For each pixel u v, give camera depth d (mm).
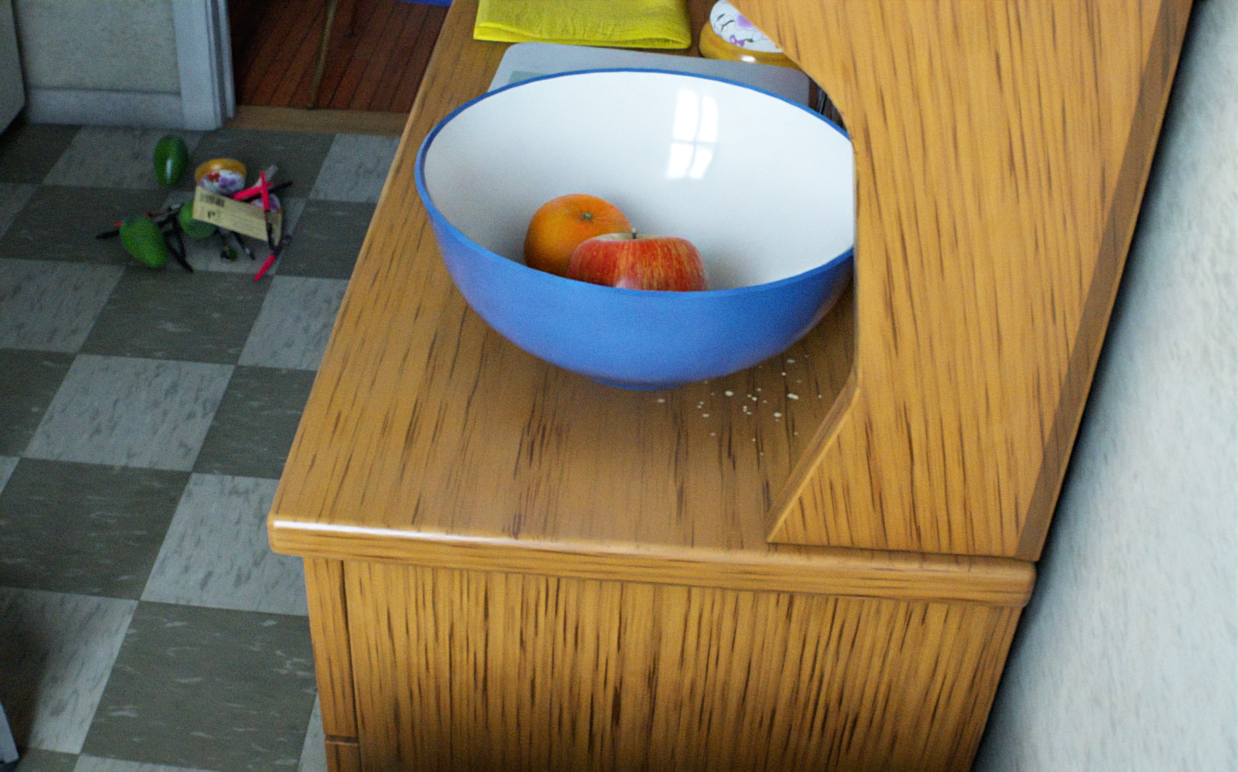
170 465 2046
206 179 2566
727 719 782
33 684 1713
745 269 853
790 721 781
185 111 2807
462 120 816
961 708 770
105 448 2067
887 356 642
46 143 2768
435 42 3194
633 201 883
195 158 2741
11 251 2461
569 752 804
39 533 1920
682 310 686
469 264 717
